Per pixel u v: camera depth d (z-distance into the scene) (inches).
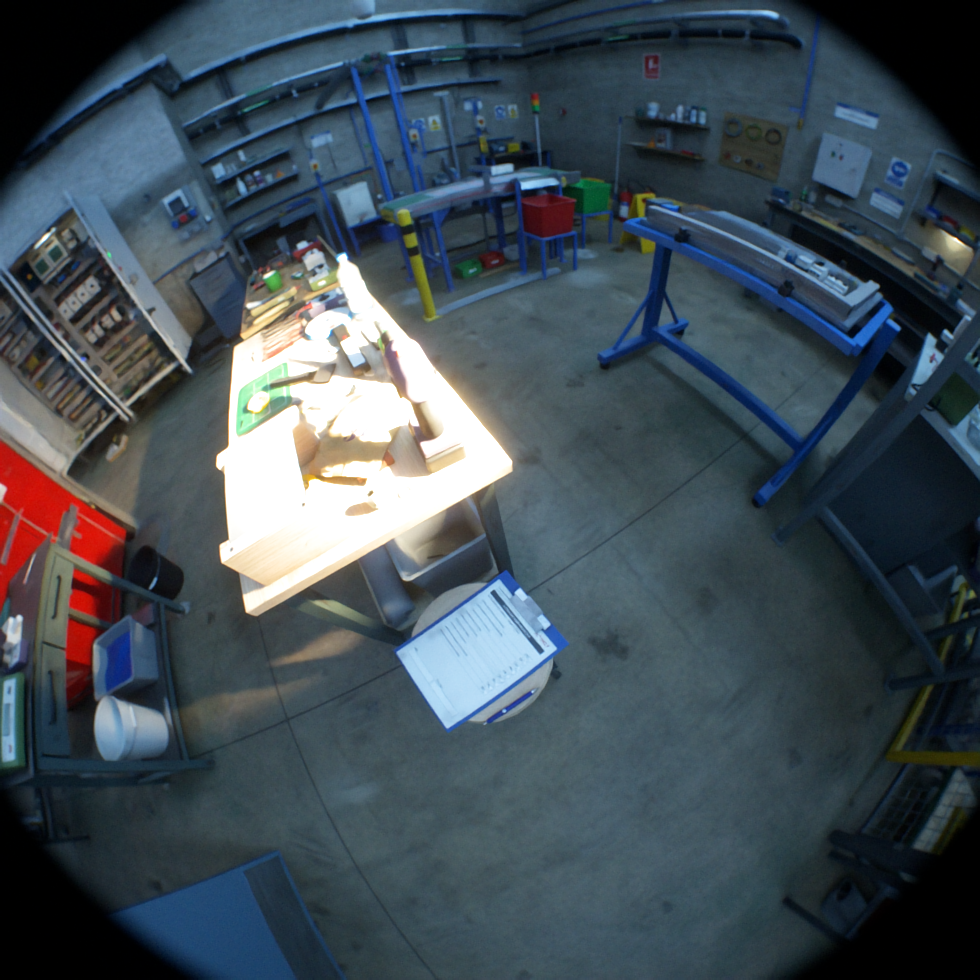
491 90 111.62
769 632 41.45
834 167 44.61
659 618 46.09
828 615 40.11
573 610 48.70
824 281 27.42
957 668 18.09
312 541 19.79
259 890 21.36
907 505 29.94
